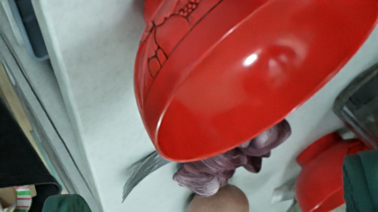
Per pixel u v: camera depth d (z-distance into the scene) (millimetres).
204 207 515
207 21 190
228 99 291
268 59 282
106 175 403
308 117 510
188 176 445
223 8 187
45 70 888
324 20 256
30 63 900
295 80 278
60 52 255
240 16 182
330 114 534
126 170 413
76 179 898
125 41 271
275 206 790
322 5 252
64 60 261
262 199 712
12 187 1074
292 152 587
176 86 200
